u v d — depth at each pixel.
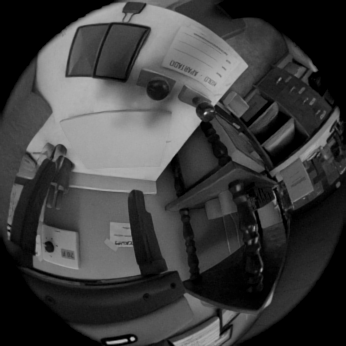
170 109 0.171
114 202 0.311
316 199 1.421
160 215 0.365
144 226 0.082
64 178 0.186
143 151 0.244
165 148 0.262
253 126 0.799
